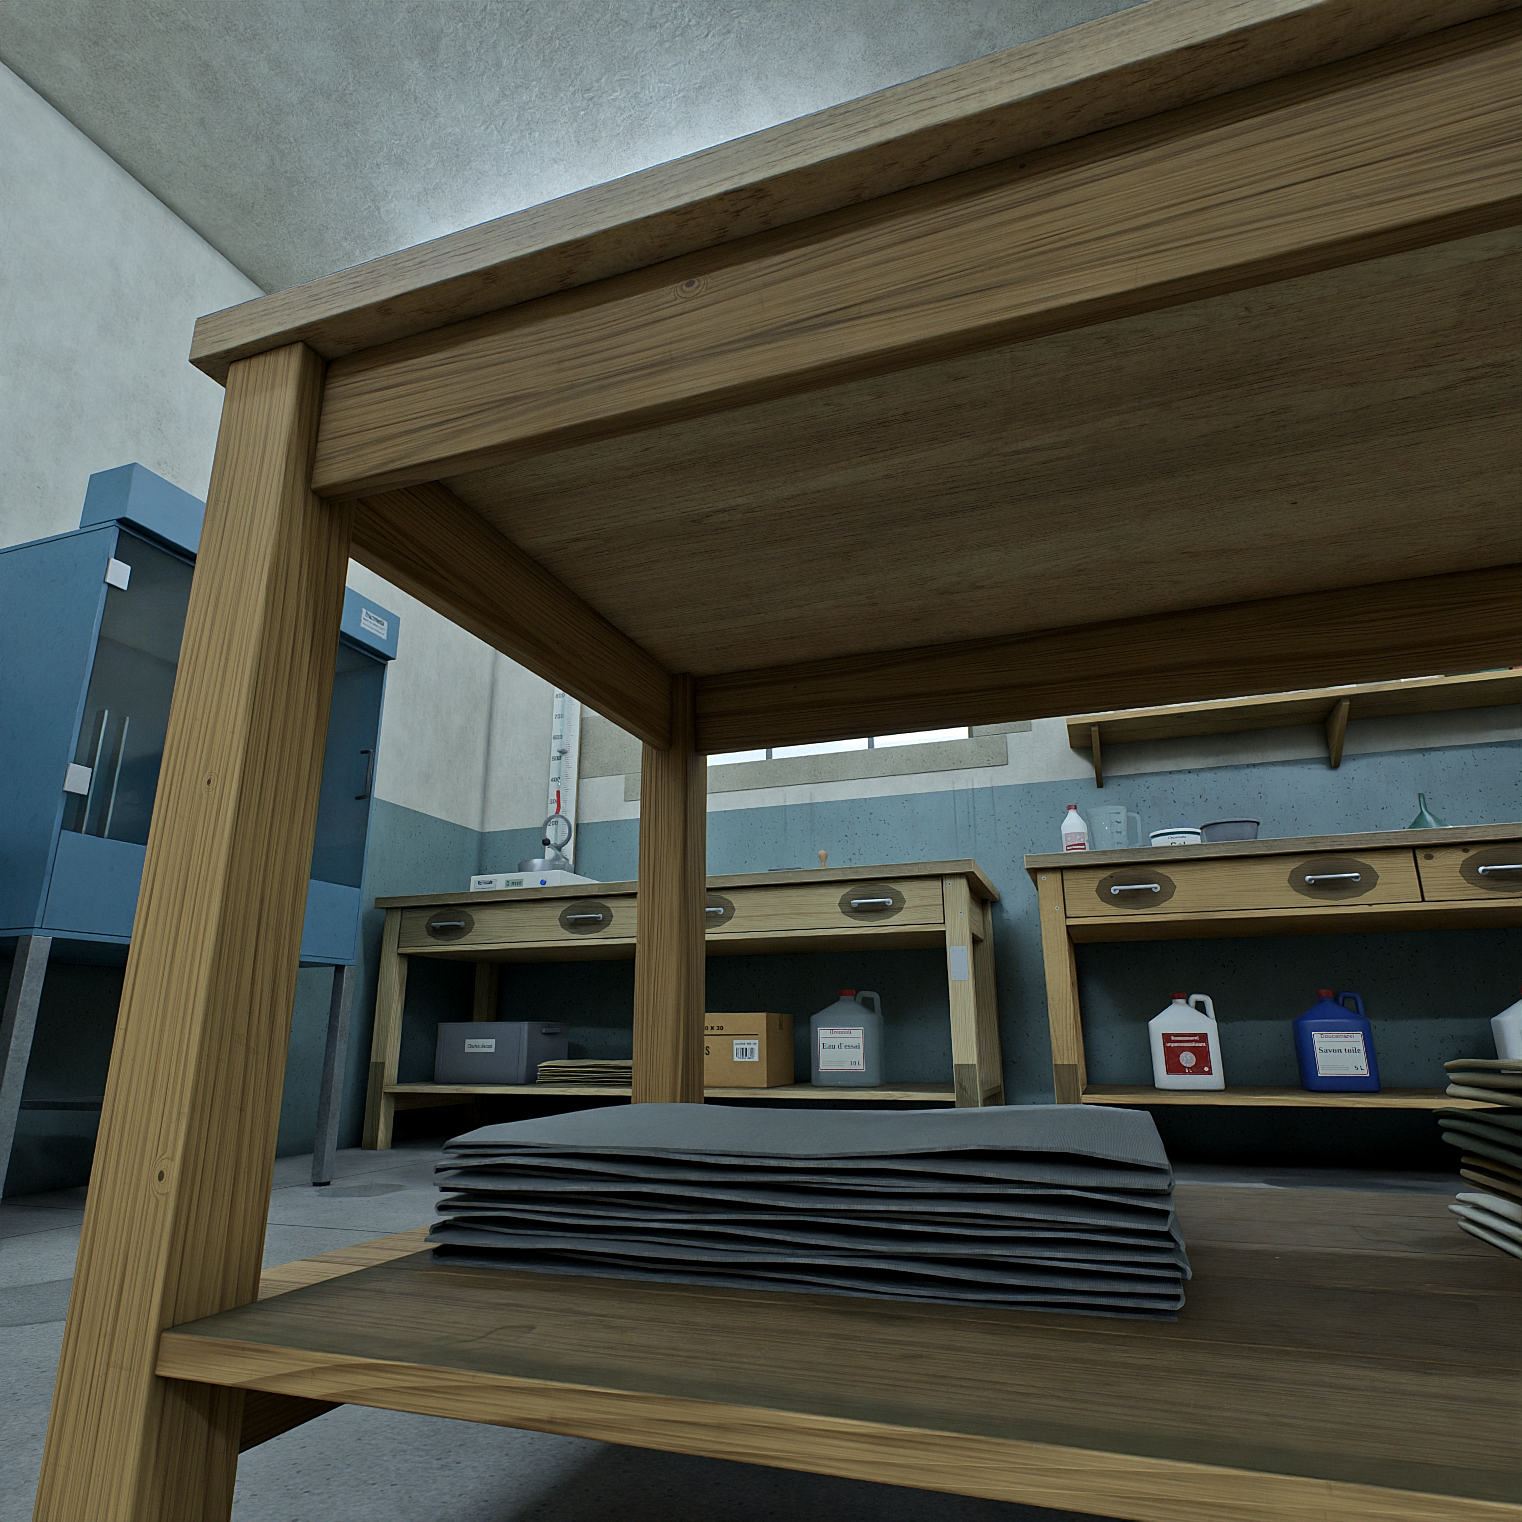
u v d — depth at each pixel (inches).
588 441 24.70
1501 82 18.25
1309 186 19.03
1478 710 124.53
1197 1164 113.84
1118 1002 130.22
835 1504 31.00
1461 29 18.79
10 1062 72.91
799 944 130.52
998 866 140.30
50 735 80.73
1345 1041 106.67
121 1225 21.31
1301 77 19.69
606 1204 26.03
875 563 40.12
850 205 22.87
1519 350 27.85
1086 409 30.37
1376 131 18.85
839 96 108.79
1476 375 28.90
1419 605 41.20
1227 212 19.49
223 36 101.96
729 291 23.44
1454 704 122.84
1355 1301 22.23
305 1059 130.47
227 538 26.02
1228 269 19.28
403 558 31.79
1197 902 105.74
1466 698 120.69
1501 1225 26.91
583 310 24.96
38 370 105.05
